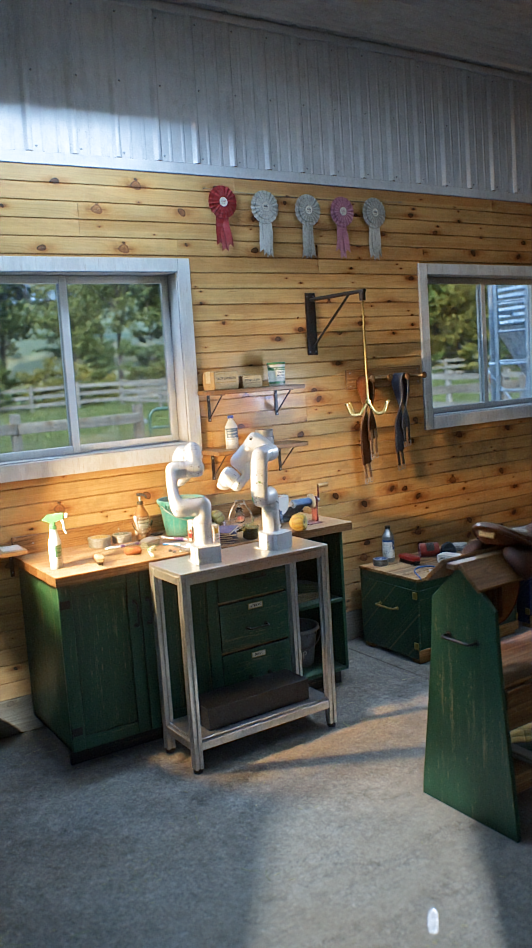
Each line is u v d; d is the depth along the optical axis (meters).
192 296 4.496
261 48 4.603
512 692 2.939
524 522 6.058
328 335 4.999
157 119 4.295
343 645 4.511
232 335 4.648
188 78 4.390
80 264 4.131
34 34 3.941
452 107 5.422
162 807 3.349
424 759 3.615
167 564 3.701
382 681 4.544
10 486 4.034
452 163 5.448
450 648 3.108
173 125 4.367
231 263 4.612
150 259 4.331
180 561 3.745
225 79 4.509
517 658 3.196
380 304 5.200
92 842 3.118
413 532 5.473
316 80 4.833
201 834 3.132
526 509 6.061
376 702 4.267
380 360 5.228
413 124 5.251
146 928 2.599
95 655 3.714
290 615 4.182
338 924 2.563
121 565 3.702
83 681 3.691
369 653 5.000
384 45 5.072
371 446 5.096
